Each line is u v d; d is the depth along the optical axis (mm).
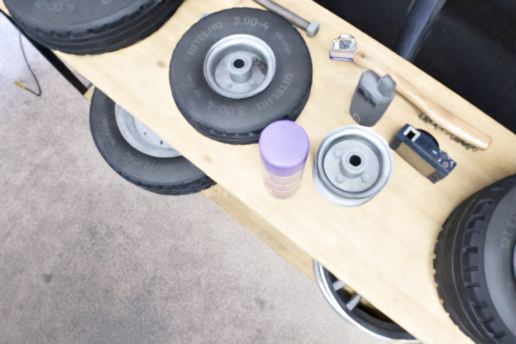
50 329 1262
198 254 1305
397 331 1018
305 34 790
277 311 1249
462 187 699
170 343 1238
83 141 1424
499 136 719
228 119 667
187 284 1282
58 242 1335
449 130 699
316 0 954
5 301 1291
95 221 1348
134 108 766
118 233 1334
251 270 1285
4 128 1454
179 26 808
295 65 686
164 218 1340
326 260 679
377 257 676
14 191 1389
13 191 1389
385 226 688
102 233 1336
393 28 855
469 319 543
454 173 706
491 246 500
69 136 1432
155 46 799
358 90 645
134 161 1181
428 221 687
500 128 723
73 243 1332
